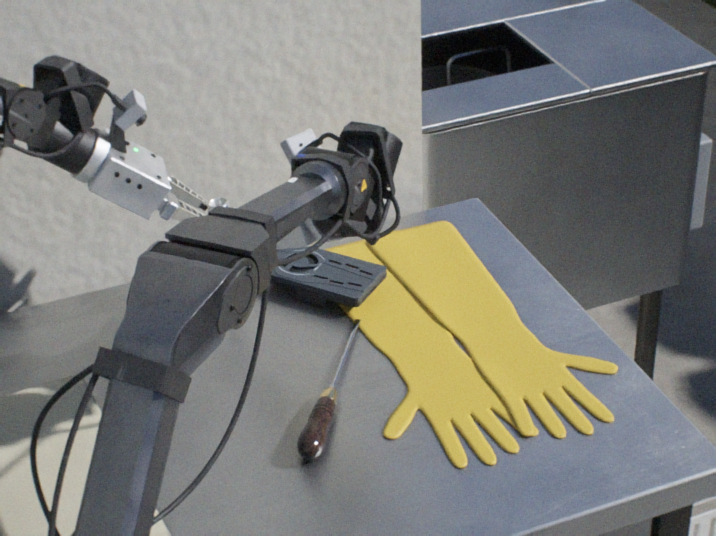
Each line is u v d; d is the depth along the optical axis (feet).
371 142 4.516
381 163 4.580
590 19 7.788
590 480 4.581
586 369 5.068
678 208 7.731
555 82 7.131
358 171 4.344
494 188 7.148
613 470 4.618
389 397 4.982
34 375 5.161
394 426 4.833
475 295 5.490
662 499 4.568
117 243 5.679
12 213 5.425
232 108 5.565
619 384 5.001
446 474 4.629
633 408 4.885
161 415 3.414
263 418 4.906
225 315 3.522
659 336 10.057
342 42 5.606
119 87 5.328
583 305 7.831
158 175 5.086
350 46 5.630
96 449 3.433
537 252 7.490
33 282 5.620
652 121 7.331
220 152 5.648
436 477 4.618
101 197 5.541
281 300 5.520
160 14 5.240
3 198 5.377
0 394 5.072
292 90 5.630
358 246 5.822
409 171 6.065
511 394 4.953
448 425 4.828
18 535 4.419
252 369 3.861
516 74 7.225
